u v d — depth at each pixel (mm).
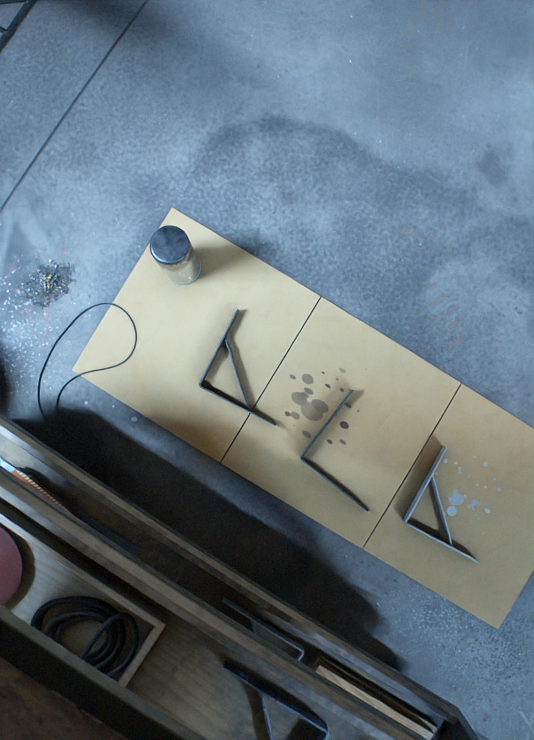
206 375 1421
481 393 1422
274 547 1414
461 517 1410
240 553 1414
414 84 1443
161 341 1424
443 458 1414
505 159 1437
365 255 1431
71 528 925
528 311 1427
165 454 1421
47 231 1436
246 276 1427
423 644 1406
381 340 1422
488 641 1406
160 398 1420
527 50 1444
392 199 1435
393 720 966
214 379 1421
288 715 940
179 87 1444
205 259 1429
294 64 1445
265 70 1445
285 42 1447
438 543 1409
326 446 1416
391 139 1439
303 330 1423
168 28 1449
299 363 1421
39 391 1426
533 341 1425
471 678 1404
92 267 1433
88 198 1438
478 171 1436
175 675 942
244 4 1450
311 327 1423
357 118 1441
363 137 1439
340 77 1444
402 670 1405
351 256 1431
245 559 1414
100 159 1440
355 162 1438
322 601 1410
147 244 1434
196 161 1439
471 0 1448
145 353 1423
